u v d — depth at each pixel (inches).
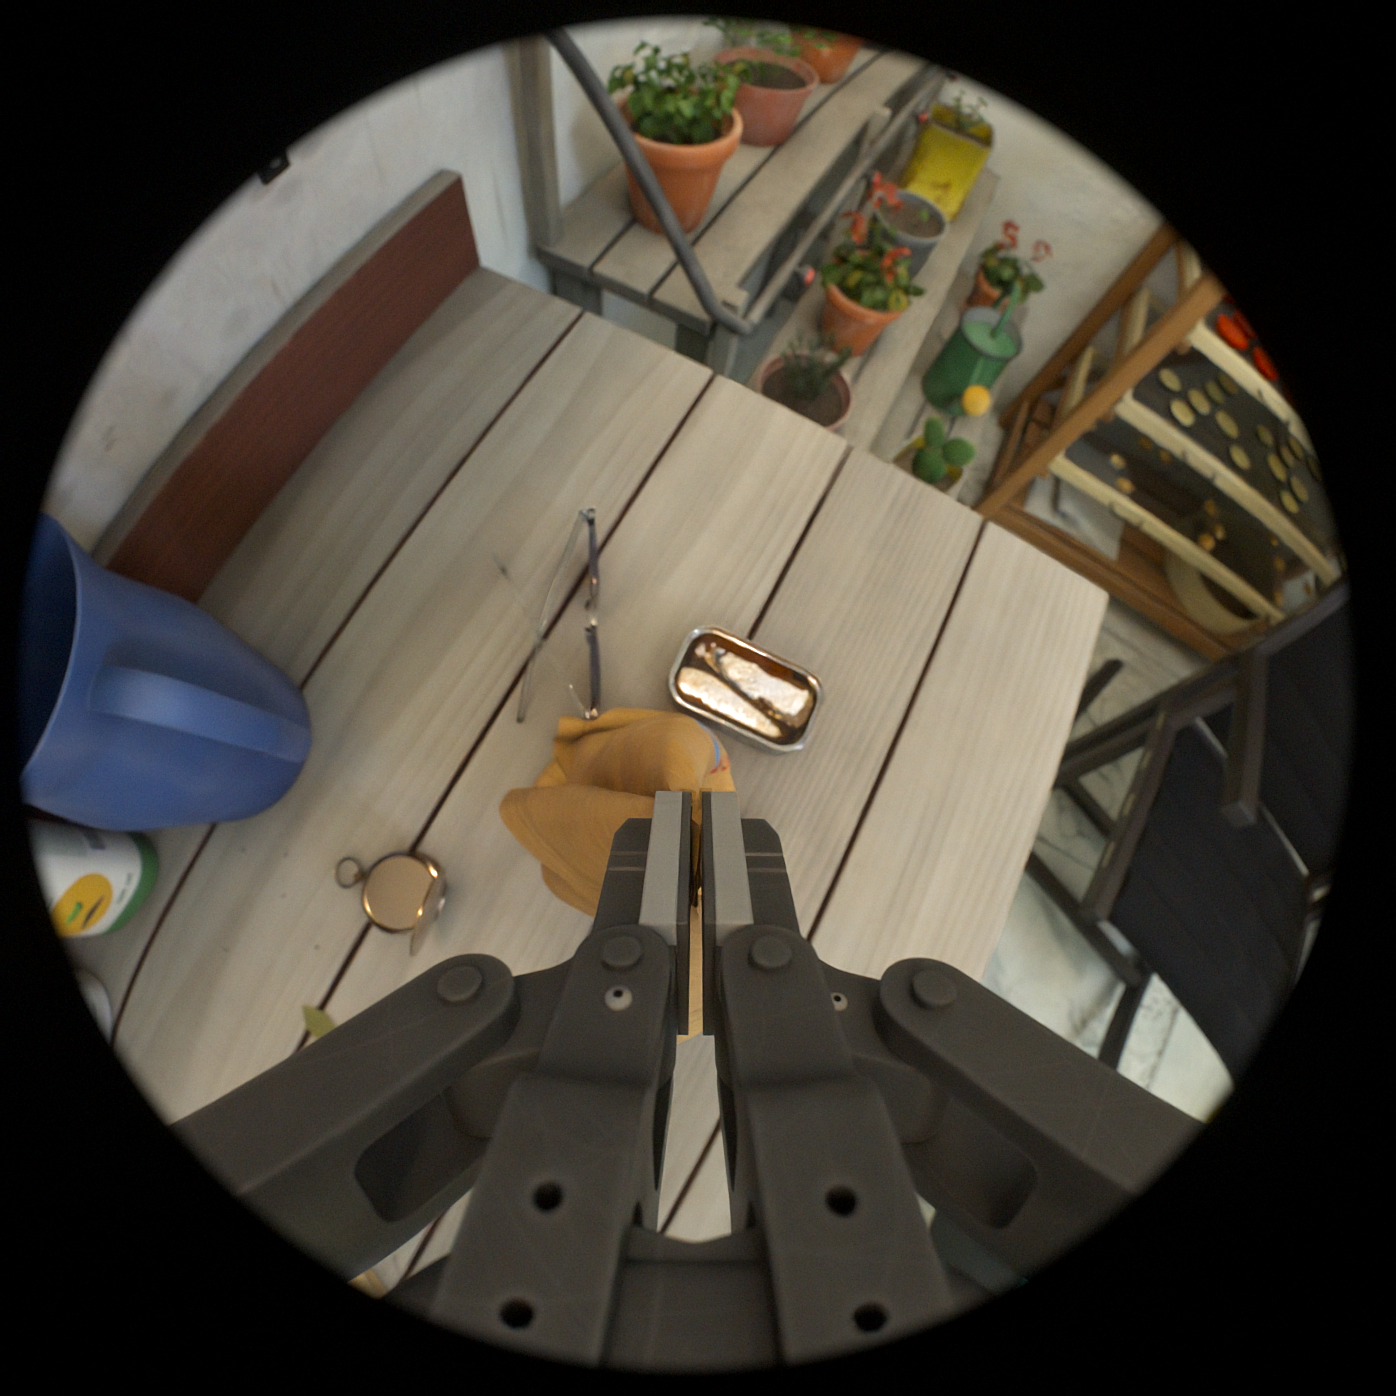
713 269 22.21
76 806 8.62
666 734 6.26
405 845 14.75
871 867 15.82
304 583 16.05
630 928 2.94
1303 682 33.17
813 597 17.51
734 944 2.83
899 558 18.12
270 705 12.77
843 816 16.06
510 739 15.65
